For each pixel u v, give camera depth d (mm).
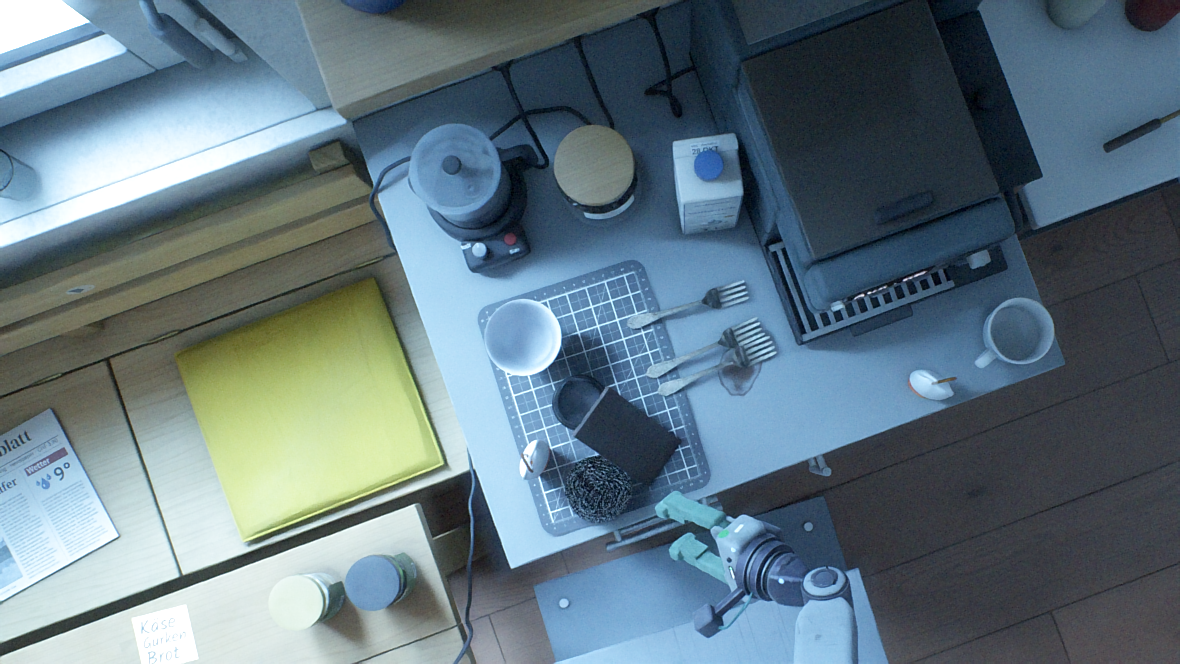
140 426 1916
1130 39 1626
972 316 1485
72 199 1419
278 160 1547
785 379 1481
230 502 1883
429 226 1490
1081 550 2366
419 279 1487
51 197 1419
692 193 1290
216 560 1905
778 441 1477
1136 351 2386
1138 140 1618
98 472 1912
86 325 1866
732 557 1239
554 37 912
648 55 1502
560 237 1490
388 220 1490
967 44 1239
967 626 2358
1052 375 2384
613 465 1431
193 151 1422
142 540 1907
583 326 1481
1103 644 2356
